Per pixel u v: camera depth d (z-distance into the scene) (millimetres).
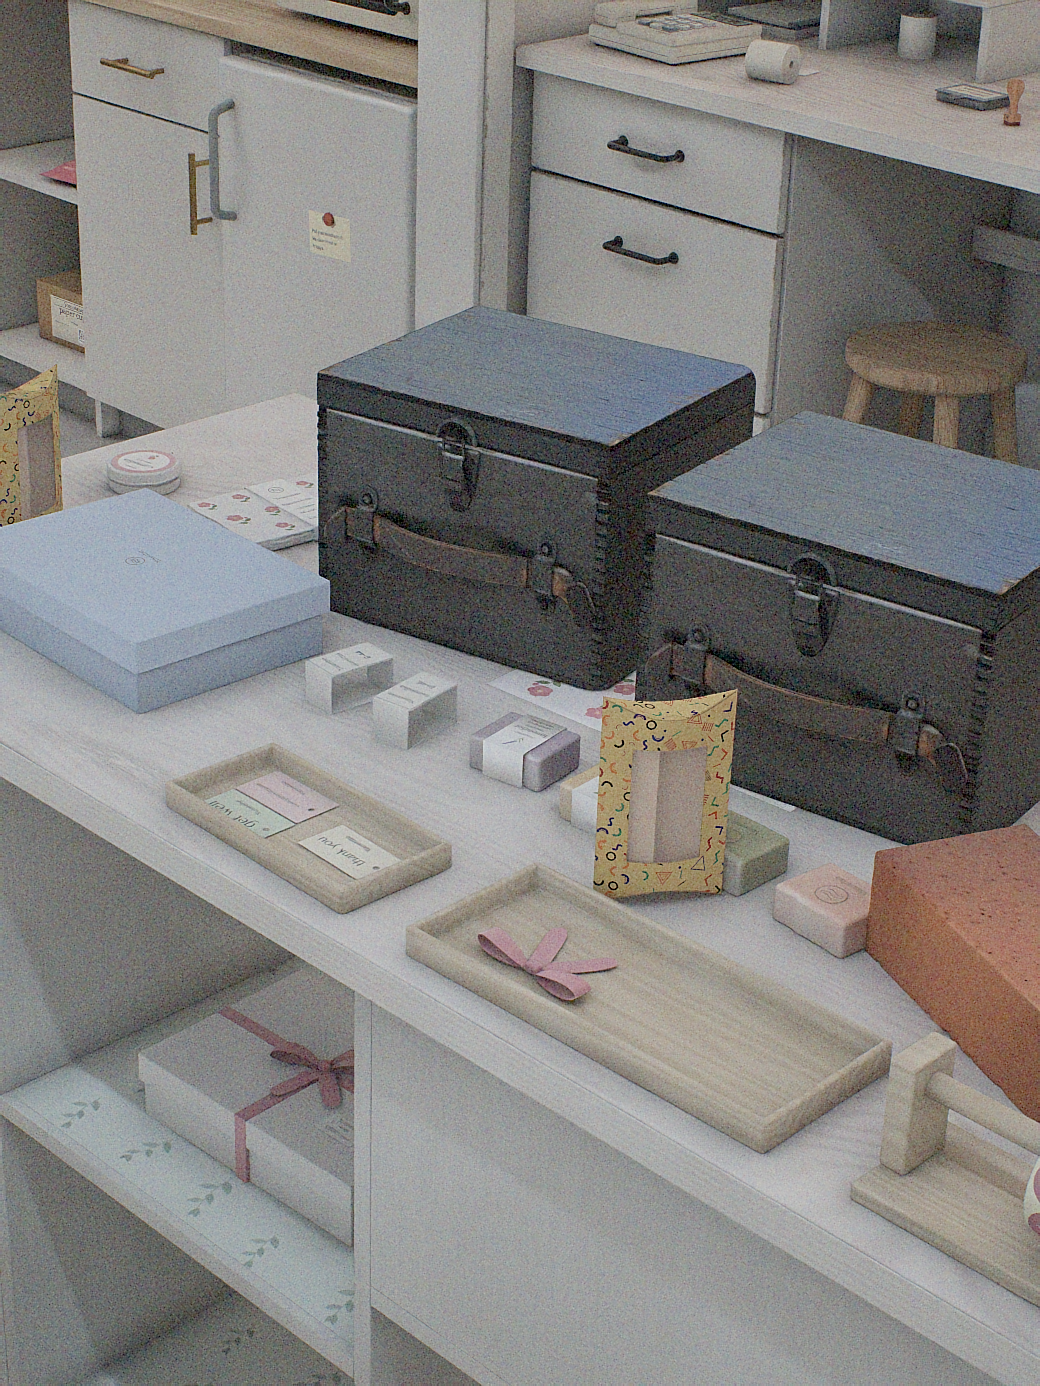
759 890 1723
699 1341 1551
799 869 1750
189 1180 2033
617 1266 1588
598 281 3781
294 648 2021
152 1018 2234
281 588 2000
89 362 4713
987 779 1747
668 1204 1533
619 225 3716
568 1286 1631
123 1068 2171
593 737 1923
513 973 1610
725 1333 1531
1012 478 1860
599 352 2095
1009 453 3640
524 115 3792
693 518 1794
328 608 2025
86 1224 2261
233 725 1923
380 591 2077
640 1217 1556
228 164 4203
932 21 3695
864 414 3604
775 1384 1511
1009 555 1728
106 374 4685
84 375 4817
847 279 3651
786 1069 1522
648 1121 1479
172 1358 2356
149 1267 2342
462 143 3752
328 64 3969
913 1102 1396
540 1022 1557
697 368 2064
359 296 4063
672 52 3603
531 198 3830
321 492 2075
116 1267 2309
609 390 2009
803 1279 1465
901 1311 1368
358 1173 1769
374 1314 1816
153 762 1865
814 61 3679
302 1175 1973
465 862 1745
